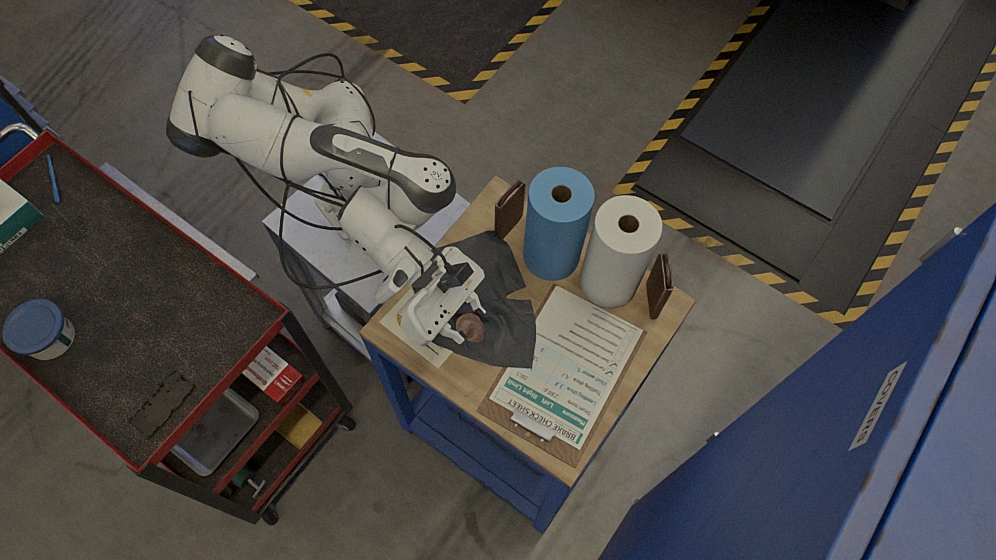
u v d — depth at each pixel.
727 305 2.508
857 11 3.033
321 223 1.835
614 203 1.389
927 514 0.481
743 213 2.622
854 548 0.474
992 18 3.097
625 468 2.268
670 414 2.342
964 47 3.025
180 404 1.466
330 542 2.173
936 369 0.528
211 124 1.186
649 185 2.702
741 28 3.055
